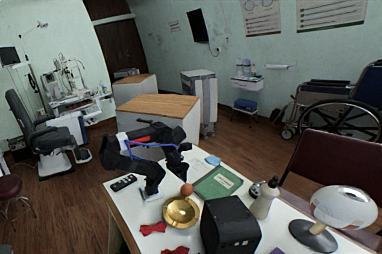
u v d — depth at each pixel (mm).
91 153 2358
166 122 978
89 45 2563
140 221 476
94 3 2996
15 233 1576
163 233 371
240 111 877
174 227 358
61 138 2048
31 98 3090
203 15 977
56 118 2635
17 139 3053
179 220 356
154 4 1963
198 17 1087
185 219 340
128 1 2700
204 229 239
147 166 504
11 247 1421
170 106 1030
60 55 2726
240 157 635
